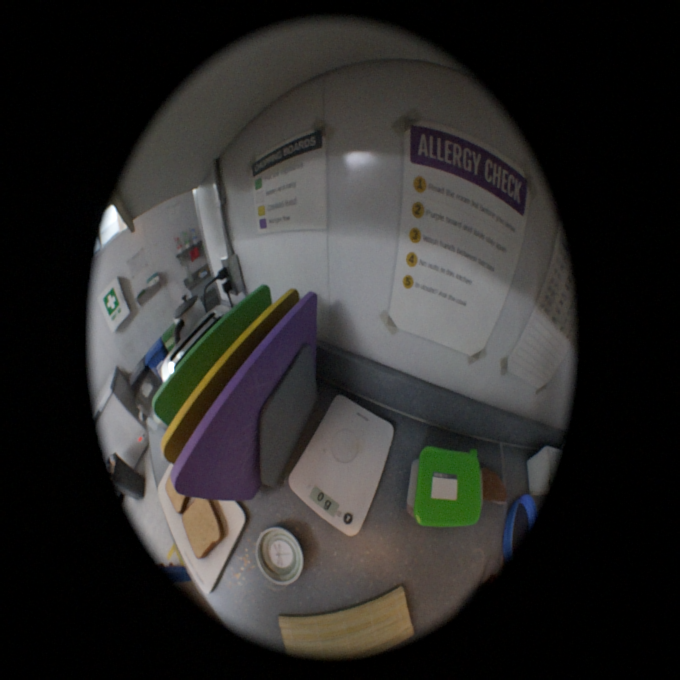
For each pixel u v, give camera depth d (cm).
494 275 11.7
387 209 16.9
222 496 11.0
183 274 136.5
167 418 10.7
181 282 136.1
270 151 17.7
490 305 13.8
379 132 11.3
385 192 15.8
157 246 83.3
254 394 15.3
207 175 25.4
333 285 28.1
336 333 34.1
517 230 6.4
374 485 21.8
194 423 10.3
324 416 32.3
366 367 31.3
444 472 16.6
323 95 9.9
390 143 11.6
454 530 11.9
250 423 15.5
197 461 7.6
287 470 25.4
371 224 19.2
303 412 29.0
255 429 16.9
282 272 32.6
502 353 14.9
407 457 25.7
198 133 8.4
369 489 21.4
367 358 33.3
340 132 13.1
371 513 19.4
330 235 23.1
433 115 6.5
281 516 18.9
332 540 16.4
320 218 21.9
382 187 15.6
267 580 9.4
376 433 28.9
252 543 14.0
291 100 11.1
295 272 30.8
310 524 18.4
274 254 30.9
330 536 17.0
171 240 102.3
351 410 33.0
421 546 12.6
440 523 11.2
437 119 6.6
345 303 28.8
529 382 11.0
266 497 21.0
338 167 16.4
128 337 59.0
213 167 21.1
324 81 8.2
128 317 57.2
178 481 5.2
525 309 9.2
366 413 32.3
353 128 12.2
